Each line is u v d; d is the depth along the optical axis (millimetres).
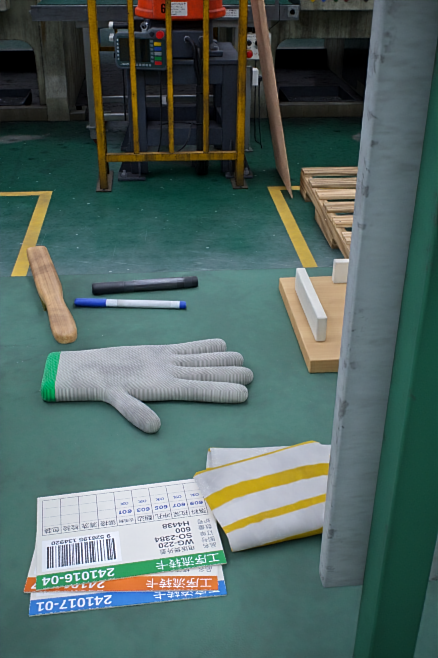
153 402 810
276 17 4521
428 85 339
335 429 435
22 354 895
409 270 374
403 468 404
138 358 845
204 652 538
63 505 660
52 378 808
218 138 4188
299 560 615
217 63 3986
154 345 873
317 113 5484
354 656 512
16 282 1067
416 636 470
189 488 681
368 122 347
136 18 4274
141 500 667
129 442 749
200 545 620
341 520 459
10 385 837
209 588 584
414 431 393
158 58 3839
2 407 800
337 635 551
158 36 3763
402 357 389
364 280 383
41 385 804
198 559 607
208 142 3973
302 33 5252
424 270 353
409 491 412
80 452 734
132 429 768
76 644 543
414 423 390
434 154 335
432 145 337
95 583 587
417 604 456
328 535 466
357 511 457
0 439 752
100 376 812
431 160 339
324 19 5221
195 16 3888
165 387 800
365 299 388
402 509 418
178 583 588
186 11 3872
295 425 776
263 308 1003
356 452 435
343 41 6604
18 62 7048
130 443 747
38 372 860
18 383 840
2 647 540
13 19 5048
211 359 851
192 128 4150
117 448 740
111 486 692
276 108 3800
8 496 679
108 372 819
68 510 655
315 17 5209
